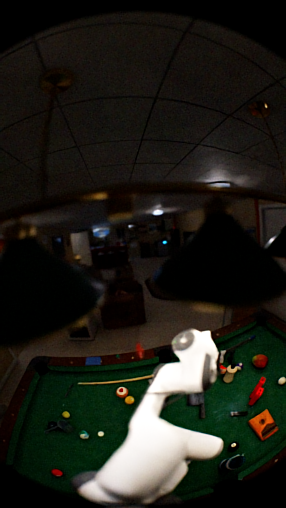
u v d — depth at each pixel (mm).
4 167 515
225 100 284
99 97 301
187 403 587
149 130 554
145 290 4378
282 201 314
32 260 218
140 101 348
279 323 936
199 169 1101
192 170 1132
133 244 9153
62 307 189
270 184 1272
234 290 185
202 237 275
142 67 183
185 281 237
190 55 114
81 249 6998
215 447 147
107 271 7044
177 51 107
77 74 173
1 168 508
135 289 3344
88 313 207
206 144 670
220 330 1147
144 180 1370
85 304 216
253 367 682
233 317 2310
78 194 241
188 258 267
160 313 3056
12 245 216
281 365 563
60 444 287
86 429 437
